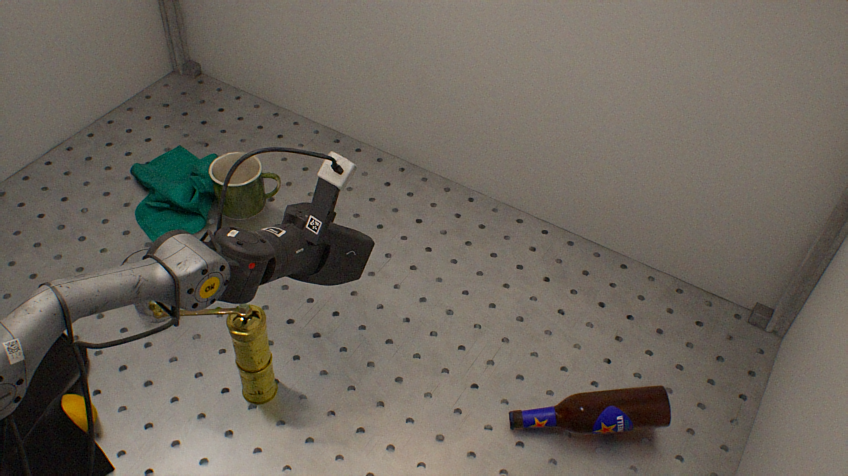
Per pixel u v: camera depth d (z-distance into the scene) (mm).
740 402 1190
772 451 907
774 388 1116
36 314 673
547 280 1351
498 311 1286
